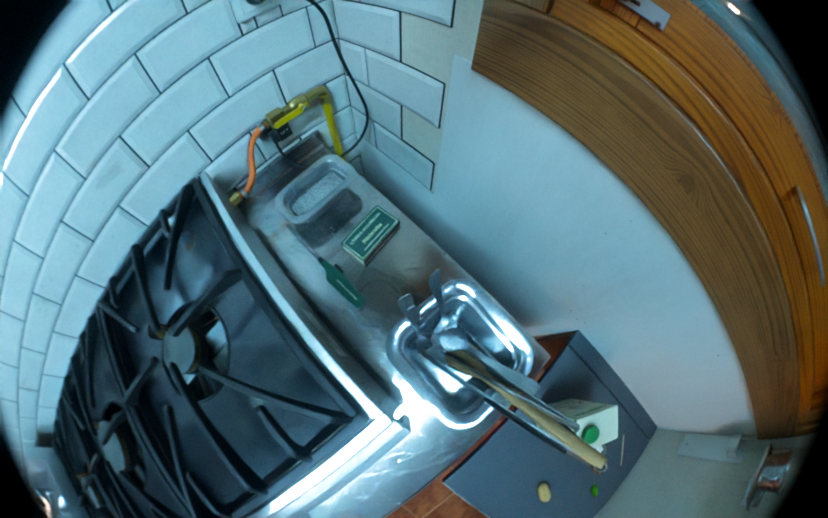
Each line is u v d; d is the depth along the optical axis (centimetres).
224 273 29.8
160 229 36.3
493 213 52.6
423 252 55.5
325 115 56.2
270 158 56.9
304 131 58.1
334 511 39.1
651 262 28.2
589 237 36.2
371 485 41.4
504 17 19.4
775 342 9.7
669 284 27.0
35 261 13.5
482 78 30.4
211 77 30.4
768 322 10.9
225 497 26.2
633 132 18.9
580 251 39.8
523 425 26.6
